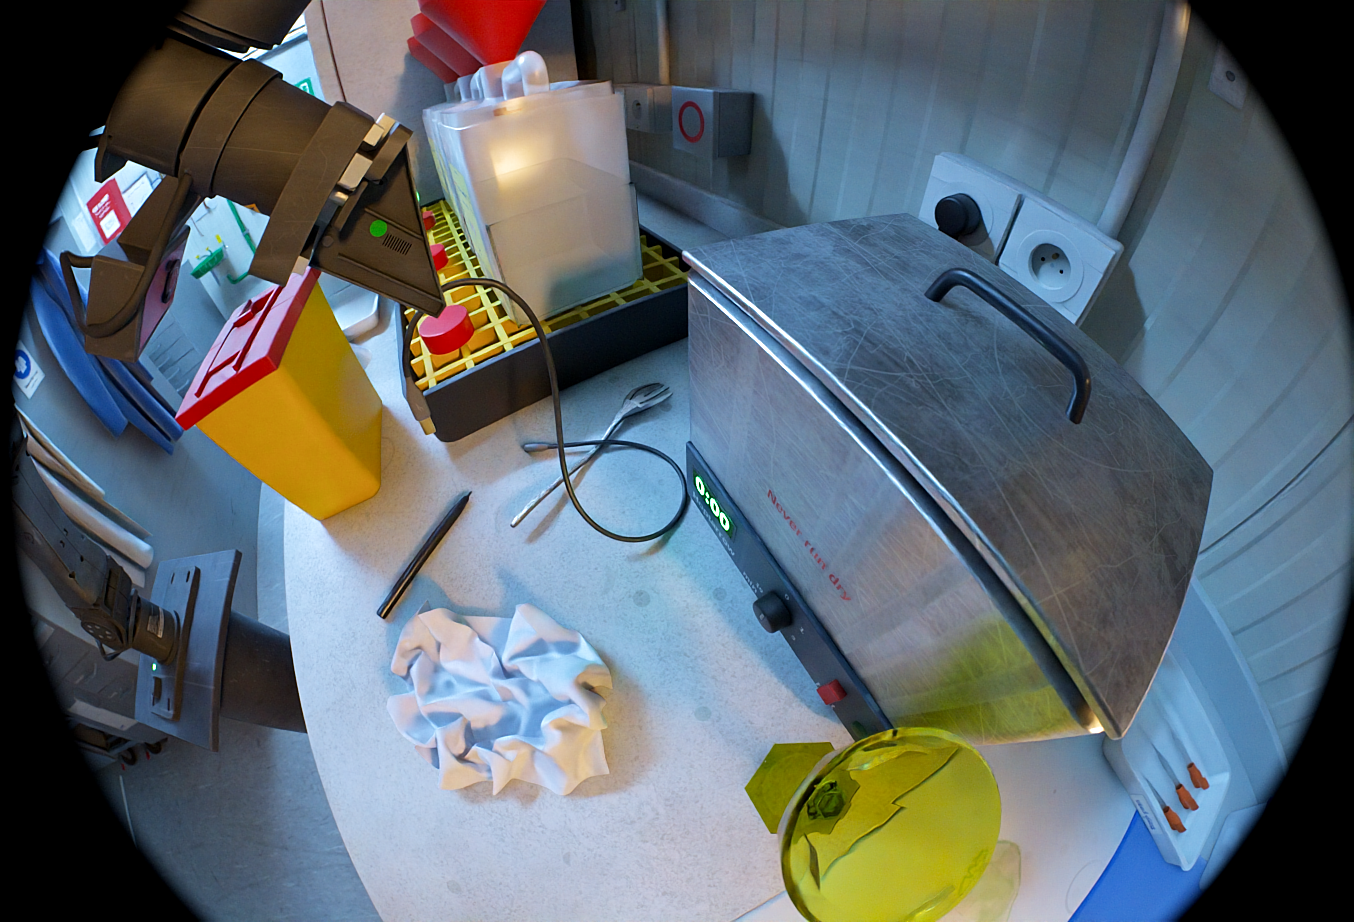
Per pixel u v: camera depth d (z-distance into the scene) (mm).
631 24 515
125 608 136
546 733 203
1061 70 150
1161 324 192
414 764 211
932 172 280
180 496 810
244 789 611
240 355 188
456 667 251
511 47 252
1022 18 142
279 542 1236
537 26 540
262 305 261
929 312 151
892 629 143
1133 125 129
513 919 148
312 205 93
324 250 134
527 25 239
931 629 121
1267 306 91
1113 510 93
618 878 176
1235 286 114
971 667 106
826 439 139
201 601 240
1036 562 86
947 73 236
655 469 366
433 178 684
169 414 746
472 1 183
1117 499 95
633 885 173
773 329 143
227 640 255
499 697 243
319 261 136
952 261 182
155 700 149
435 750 214
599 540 326
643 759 229
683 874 179
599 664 243
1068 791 172
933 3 191
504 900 157
